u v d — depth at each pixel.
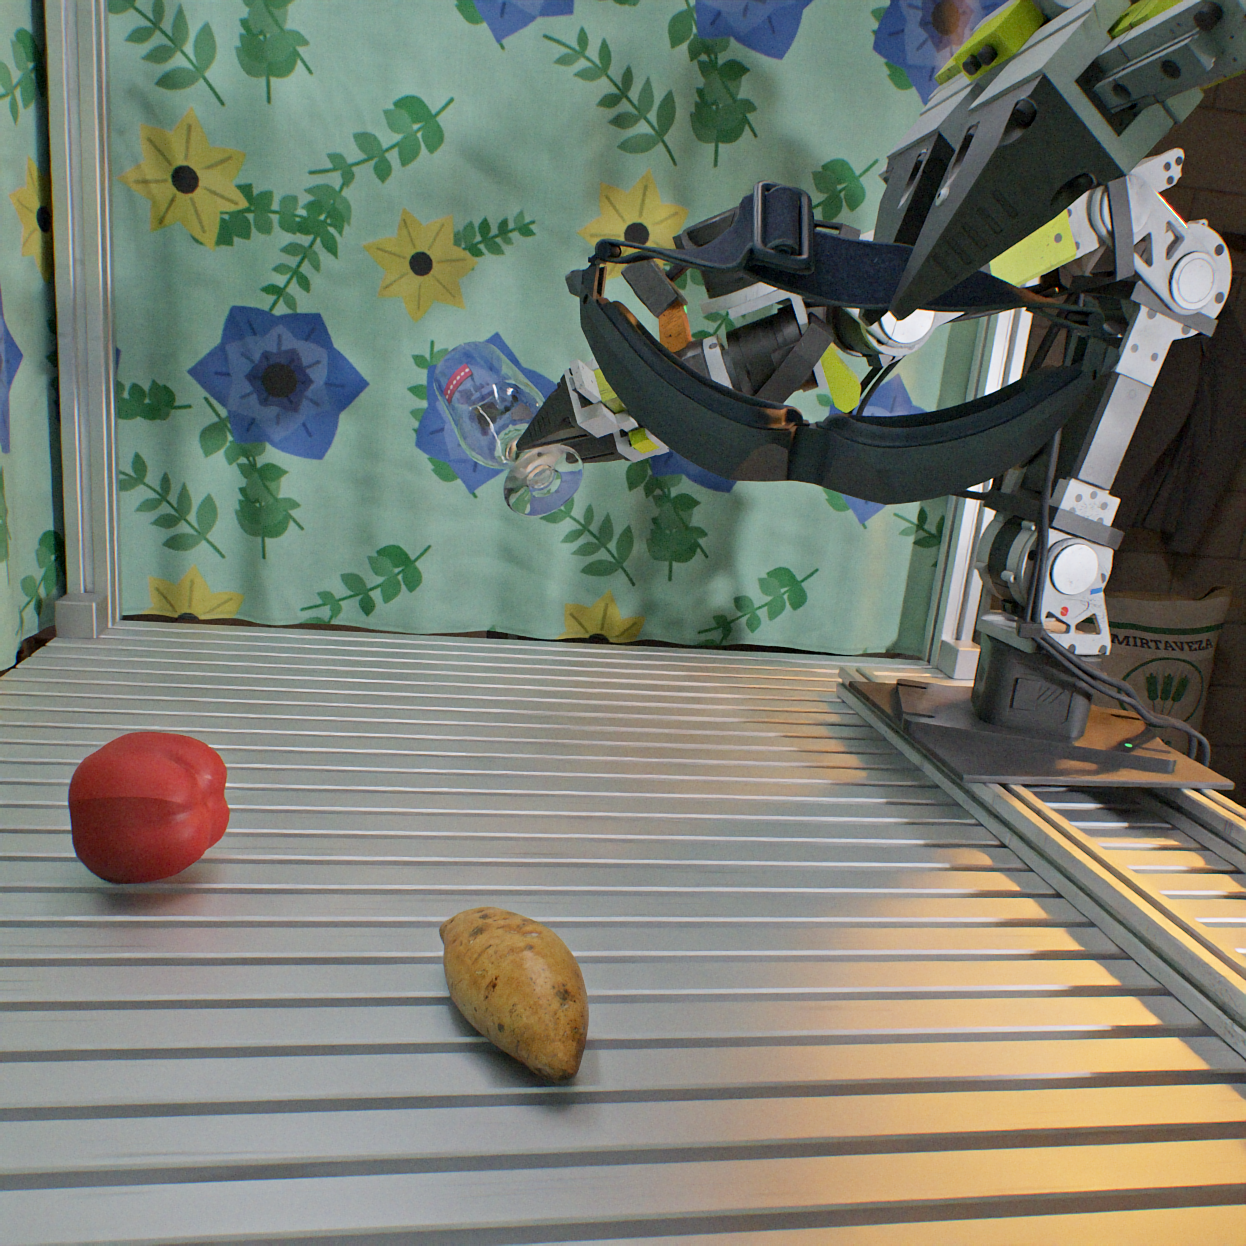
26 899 0.547
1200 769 0.824
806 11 1.043
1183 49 0.258
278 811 0.683
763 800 0.778
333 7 0.975
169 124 0.977
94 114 0.917
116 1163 0.383
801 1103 0.451
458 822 0.686
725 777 0.809
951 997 0.552
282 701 0.879
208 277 1.016
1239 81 2.759
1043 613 0.817
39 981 0.482
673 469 1.150
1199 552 3.105
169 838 0.541
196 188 0.991
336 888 0.592
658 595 1.186
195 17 0.955
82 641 0.986
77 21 0.897
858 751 0.899
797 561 1.199
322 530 1.102
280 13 0.961
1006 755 0.812
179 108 0.972
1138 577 3.096
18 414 0.934
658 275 0.733
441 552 1.115
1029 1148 0.437
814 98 1.071
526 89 1.025
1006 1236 0.390
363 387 1.067
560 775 0.784
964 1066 0.487
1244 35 0.250
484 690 0.959
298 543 1.096
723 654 1.164
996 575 0.844
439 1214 0.374
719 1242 0.374
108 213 0.962
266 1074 0.436
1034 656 0.831
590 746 0.845
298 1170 0.394
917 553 1.219
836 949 0.577
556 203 1.046
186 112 0.973
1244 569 3.143
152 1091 0.420
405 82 0.993
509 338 1.087
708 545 1.164
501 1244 0.375
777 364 0.709
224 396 1.053
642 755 0.837
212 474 1.067
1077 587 0.815
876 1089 0.472
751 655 1.172
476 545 1.133
